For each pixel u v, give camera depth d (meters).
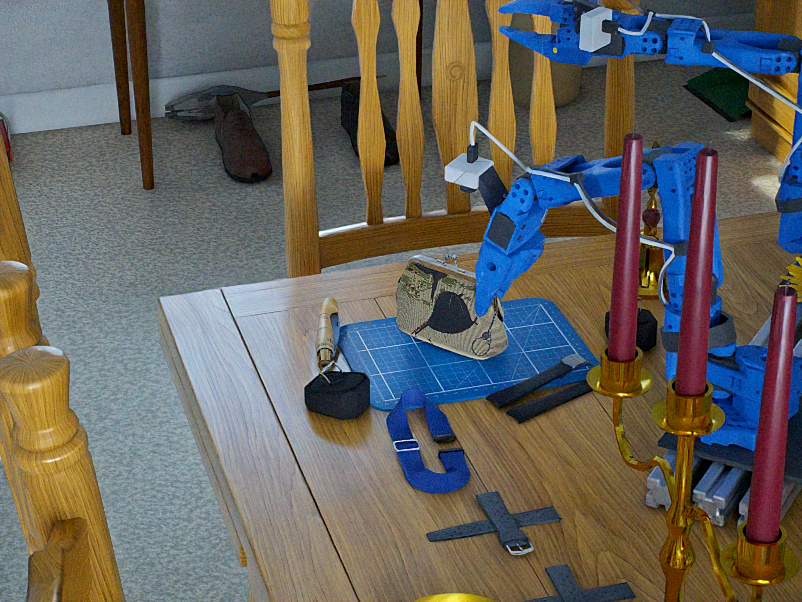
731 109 4.439
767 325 1.938
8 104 4.308
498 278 1.843
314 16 4.433
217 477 1.802
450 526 1.687
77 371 3.414
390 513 1.705
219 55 4.411
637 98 4.504
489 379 1.902
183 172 4.155
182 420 3.268
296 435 1.819
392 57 4.522
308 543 1.666
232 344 1.972
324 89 4.508
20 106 4.318
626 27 1.956
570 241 2.173
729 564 1.266
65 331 3.542
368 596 1.599
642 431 1.821
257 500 1.724
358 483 1.747
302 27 2.317
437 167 4.170
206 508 3.038
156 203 4.019
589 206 1.715
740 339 1.974
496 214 1.811
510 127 2.468
